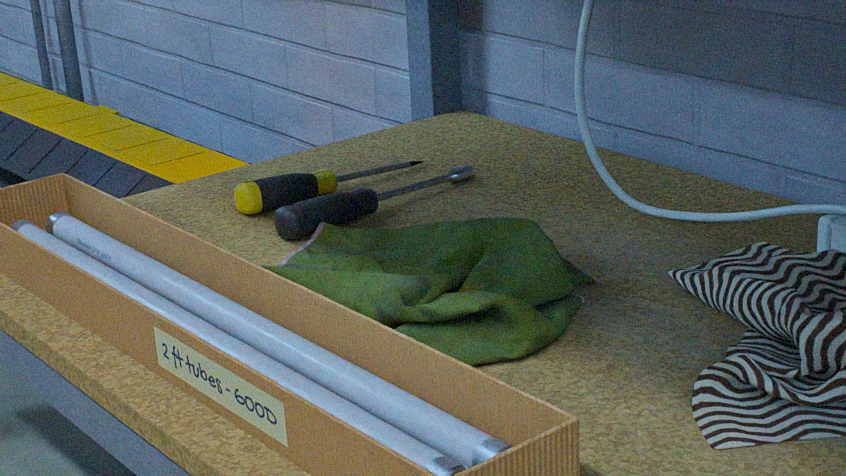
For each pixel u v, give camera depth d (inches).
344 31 68.73
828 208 41.88
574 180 50.83
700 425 32.60
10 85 87.69
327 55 70.56
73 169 72.49
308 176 49.60
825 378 34.00
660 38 51.86
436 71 59.88
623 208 47.65
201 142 84.52
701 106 51.13
